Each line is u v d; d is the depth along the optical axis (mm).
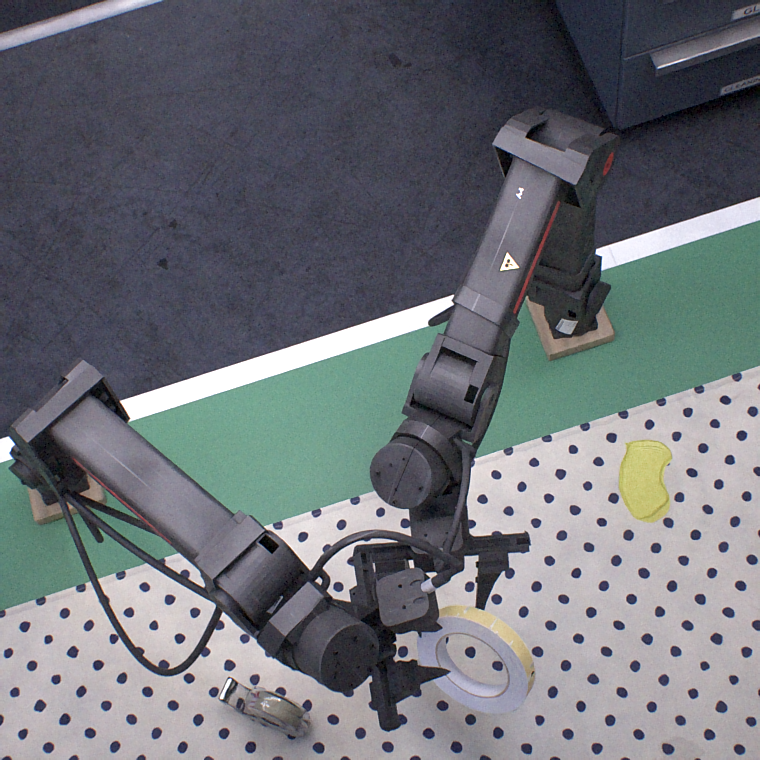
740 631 1692
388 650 1426
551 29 3193
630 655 1691
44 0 3347
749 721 1650
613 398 1825
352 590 1500
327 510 1796
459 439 1461
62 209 3112
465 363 1464
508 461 1802
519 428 1819
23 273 3056
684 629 1698
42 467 1406
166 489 1362
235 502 1811
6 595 1788
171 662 1735
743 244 1897
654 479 1774
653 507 1760
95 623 1762
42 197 3129
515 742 1662
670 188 3006
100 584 1782
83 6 3330
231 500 1813
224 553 1331
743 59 2870
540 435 1813
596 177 1487
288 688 1710
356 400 1854
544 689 1684
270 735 1689
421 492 1429
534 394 1836
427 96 3150
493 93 3139
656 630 1701
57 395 1386
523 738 1663
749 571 1720
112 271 3040
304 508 1800
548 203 1441
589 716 1667
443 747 1667
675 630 1699
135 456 1373
